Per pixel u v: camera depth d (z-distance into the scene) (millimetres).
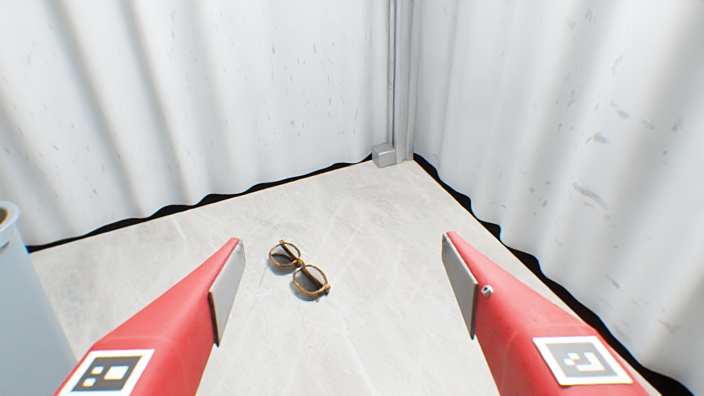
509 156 720
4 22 626
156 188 862
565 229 641
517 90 655
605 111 532
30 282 484
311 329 646
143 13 679
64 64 695
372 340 627
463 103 778
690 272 487
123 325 104
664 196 504
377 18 853
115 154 785
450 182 895
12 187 748
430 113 913
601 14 513
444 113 864
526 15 594
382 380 579
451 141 846
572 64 555
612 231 573
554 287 1747
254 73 808
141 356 93
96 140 771
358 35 836
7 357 468
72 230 821
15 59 651
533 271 1786
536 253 734
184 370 102
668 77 452
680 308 508
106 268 762
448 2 772
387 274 722
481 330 120
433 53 843
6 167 728
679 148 474
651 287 543
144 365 90
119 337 99
